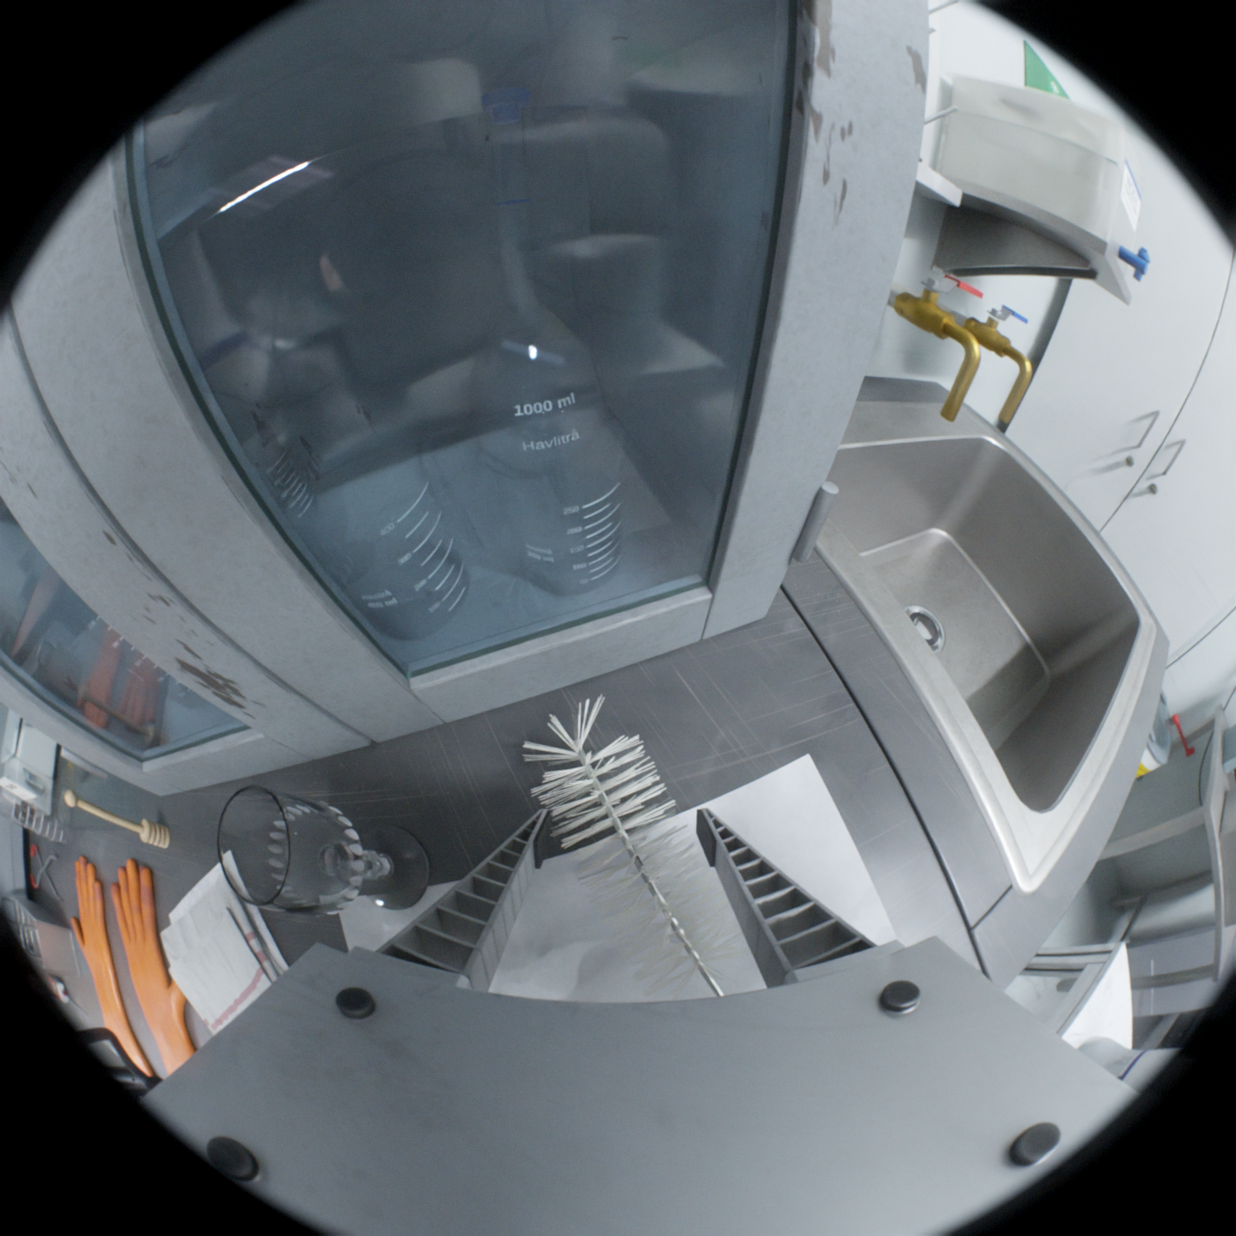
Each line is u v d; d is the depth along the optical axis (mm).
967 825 180
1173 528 329
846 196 63
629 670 247
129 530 54
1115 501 492
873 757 212
